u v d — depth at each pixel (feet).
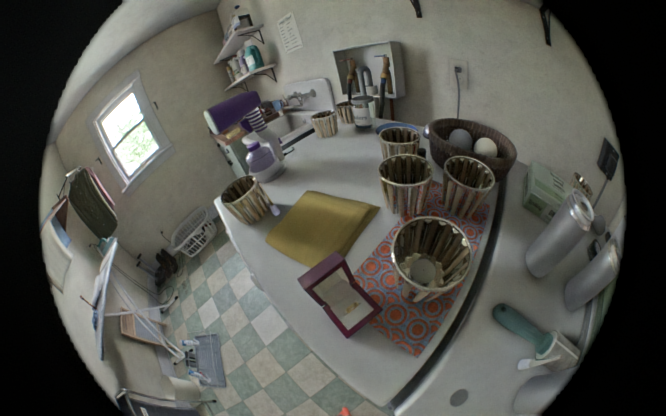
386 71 1.845
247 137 3.553
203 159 5.489
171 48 2.538
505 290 0.565
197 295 4.149
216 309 3.775
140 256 4.088
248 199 1.174
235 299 3.947
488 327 0.489
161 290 4.409
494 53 0.831
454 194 0.857
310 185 1.491
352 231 1.051
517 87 0.878
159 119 3.610
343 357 0.605
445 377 0.414
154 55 2.202
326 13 1.717
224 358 2.774
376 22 1.480
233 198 1.342
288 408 1.921
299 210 1.281
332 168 1.597
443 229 0.679
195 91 4.128
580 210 0.201
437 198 1.086
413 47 1.486
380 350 0.595
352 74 2.211
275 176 1.678
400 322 0.656
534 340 0.259
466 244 0.568
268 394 2.164
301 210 1.276
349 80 2.258
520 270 0.585
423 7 0.952
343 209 1.189
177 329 3.294
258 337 3.173
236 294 4.052
